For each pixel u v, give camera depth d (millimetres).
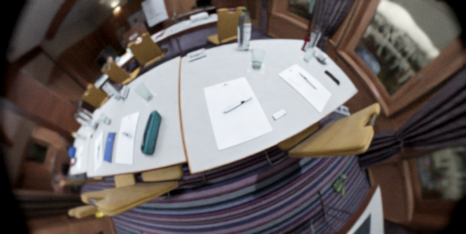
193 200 794
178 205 746
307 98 440
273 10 1627
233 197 826
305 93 454
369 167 562
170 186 379
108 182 645
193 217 693
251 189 862
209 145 359
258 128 380
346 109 1036
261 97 449
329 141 301
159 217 620
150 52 1023
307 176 870
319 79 515
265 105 430
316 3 637
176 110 430
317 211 635
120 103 482
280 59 591
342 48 854
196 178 913
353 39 655
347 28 541
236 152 347
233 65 557
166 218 633
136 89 528
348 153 173
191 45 2200
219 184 891
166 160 328
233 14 890
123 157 305
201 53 590
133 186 306
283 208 732
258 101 440
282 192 822
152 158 326
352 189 635
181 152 345
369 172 596
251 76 511
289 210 711
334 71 576
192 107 435
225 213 740
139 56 953
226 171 954
